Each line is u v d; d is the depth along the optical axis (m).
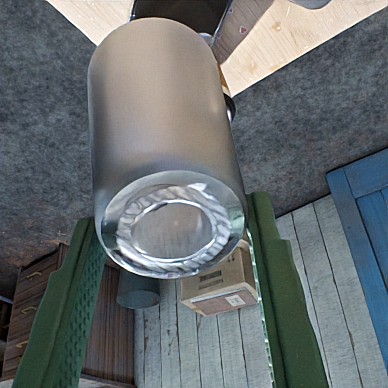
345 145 1.955
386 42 1.513
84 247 0.171
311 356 0.112
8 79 1.525
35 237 2.380
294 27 0.515
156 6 0.446
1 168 1.905
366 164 1.988
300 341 0.116
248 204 0.174
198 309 2.180
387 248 1.739
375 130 1.887
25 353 0.130
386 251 1.734
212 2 0.447
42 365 0.124
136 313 2.699
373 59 1.573
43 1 1.299
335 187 2.019
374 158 1.980
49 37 1.405
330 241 2.101
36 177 1.974
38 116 1.681
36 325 0.139
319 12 0.500
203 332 2.310
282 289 0.133
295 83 1.648
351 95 1.713
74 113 1.686
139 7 0.445
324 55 1.549
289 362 0.111
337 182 2.027
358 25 1.451
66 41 1.425
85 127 1.751
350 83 1.663
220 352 2.183
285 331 0.120
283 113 1.771
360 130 1.881
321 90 1.684
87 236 0.176
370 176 1.944
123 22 0.494
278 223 2.355
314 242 2.156
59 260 2.364
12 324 2.359
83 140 1.809
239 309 2.240
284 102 1.723
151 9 0.448
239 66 0.558
